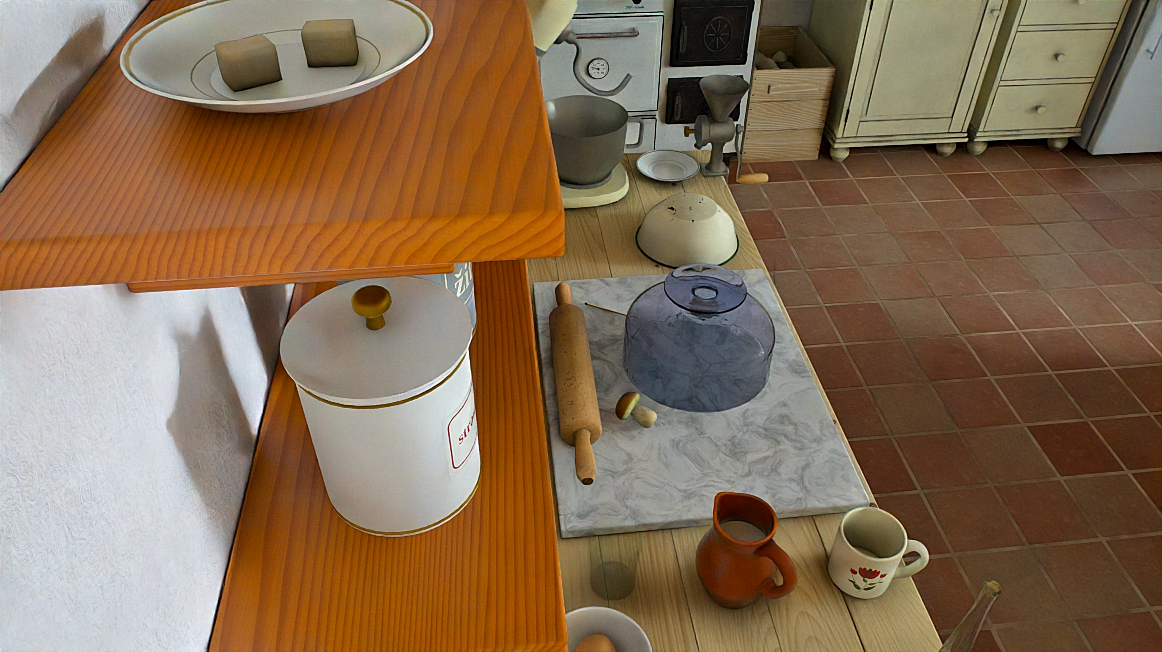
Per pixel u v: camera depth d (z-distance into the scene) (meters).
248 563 0.561
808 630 1.042
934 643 1.030
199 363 0.538
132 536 0.427
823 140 3.707
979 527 2.137
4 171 0.336
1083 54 3.343
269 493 0.606
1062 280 2.941
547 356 1.391
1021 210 3.287
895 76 3.314
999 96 3.422
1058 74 3.388
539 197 0.329
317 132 0.368
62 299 0.375
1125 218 3.255
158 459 0.466
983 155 3.621
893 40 3.216
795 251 3.060
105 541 0.399
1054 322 2.764
